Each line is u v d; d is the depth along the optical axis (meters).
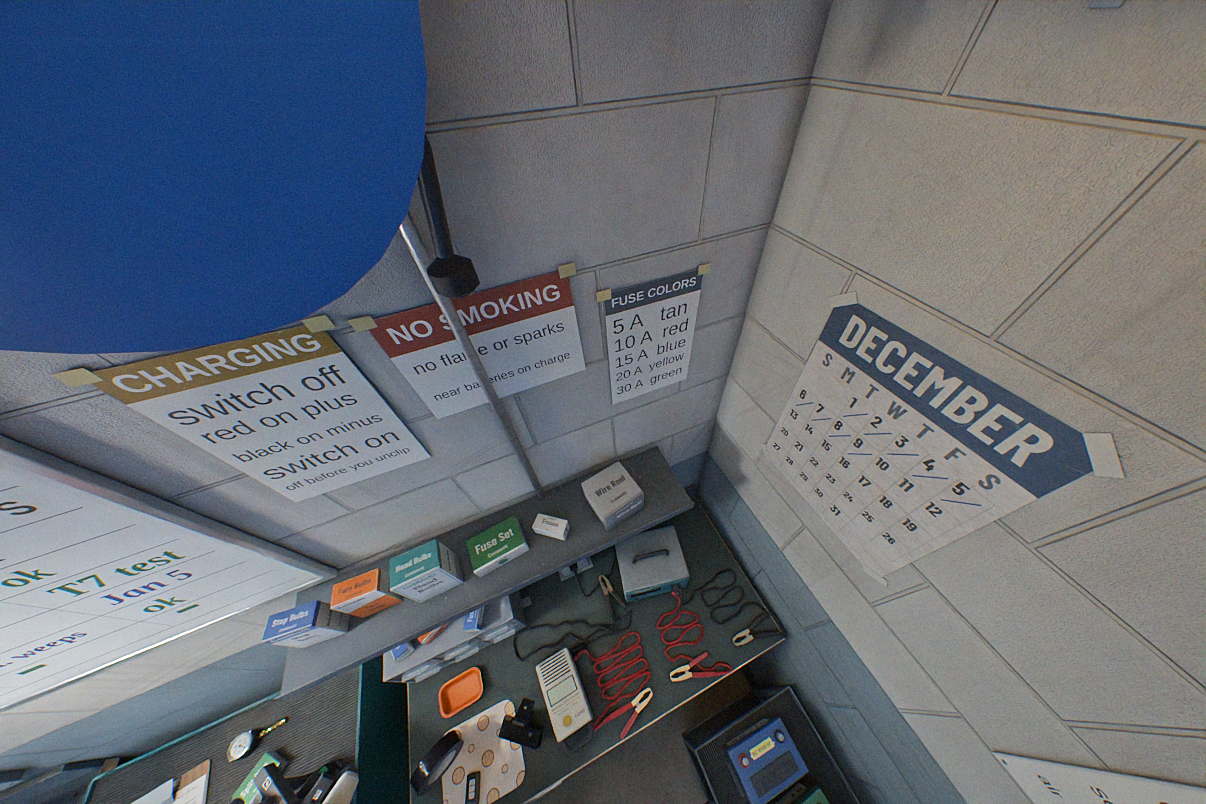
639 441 1.009
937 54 0.369
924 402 0.502
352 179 0.210
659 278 0.628
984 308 0.404
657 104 0.437
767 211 0.625
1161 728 0.388
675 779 1.536
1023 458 0.418
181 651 0.802
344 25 0.170
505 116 0.384
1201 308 0.280
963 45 0.349
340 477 0.636
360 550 0.818
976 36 0.340
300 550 0.732
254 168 0.189
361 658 0.725
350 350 0.490
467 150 0.391
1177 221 0.276
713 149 0.506
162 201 0.183
